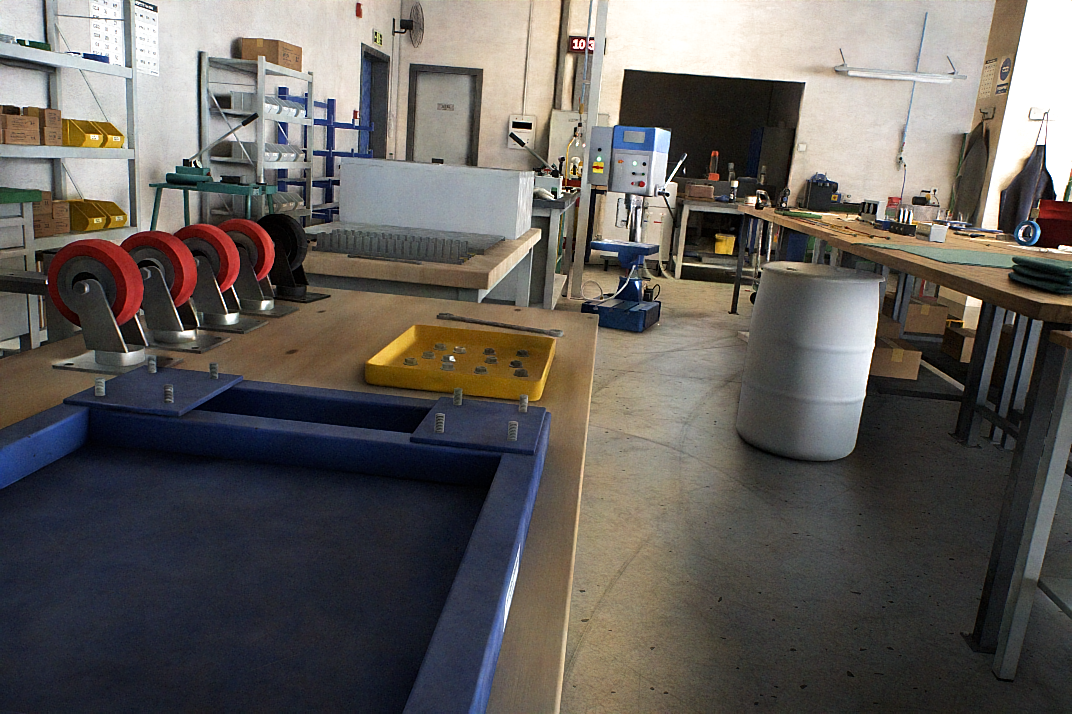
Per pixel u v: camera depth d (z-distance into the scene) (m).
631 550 2.347
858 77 10.302
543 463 0.716
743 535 2.506
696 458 3.151
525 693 0.410
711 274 9.055
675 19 10.357
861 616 2.089
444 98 10.924
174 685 0.389
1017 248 3.705
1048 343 1.812
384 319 1.278
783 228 4.923
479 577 0.452
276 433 0.656
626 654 1.842
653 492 2.783
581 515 2.553
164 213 5.484
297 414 0.758
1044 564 2.478
